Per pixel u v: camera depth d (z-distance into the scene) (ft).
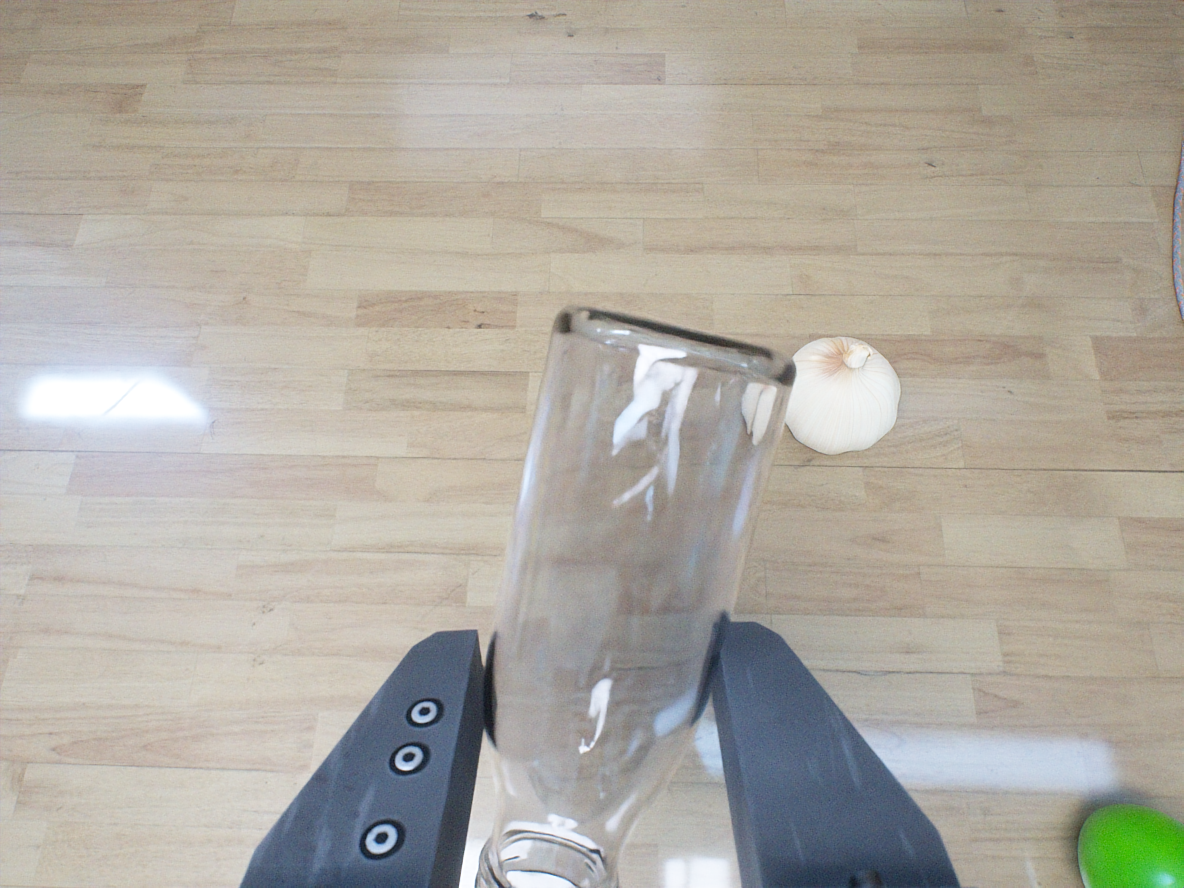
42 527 1.321
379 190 1.553
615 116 1.604
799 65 1.640
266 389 1.402
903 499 1.298
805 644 1.219
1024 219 1.488
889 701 1.186
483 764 1.169
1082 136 1.554
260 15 1.733
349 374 1.408
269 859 0.490
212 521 1.316
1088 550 1.259
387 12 1.726
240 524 1.313
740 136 1.577
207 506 1.326
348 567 1.282
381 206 1.539
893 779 0.523
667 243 1.490
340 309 1.457
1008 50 1.639
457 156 1.578
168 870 1.129
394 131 1.605
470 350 1.419
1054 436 1.330
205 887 1.120
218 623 1.255
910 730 1.170
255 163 1.585
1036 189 1.512
